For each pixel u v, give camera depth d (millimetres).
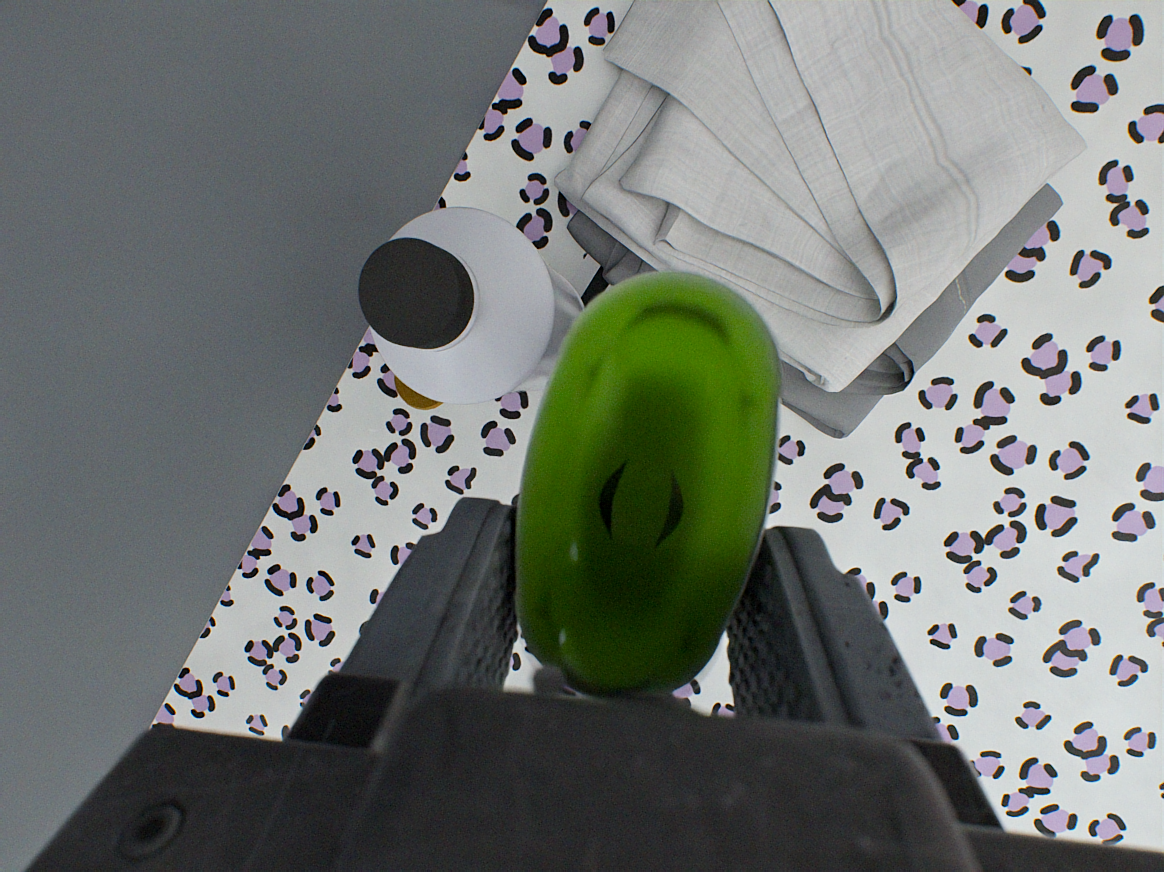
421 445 346
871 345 274
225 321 228
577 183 297
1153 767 322
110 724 346
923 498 315
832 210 270
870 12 247
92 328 178
